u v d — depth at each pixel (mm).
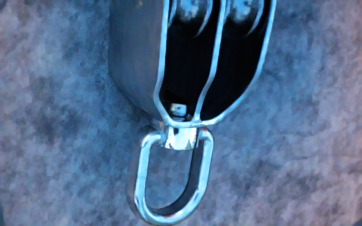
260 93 332
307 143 352
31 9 275
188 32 282
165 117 283
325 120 354
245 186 342
